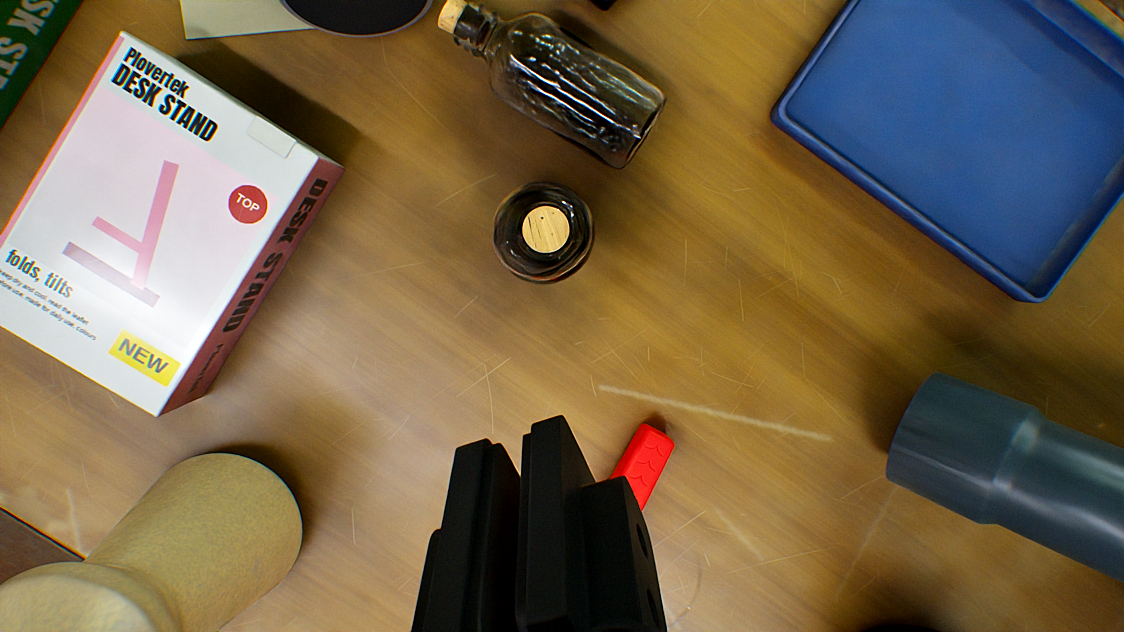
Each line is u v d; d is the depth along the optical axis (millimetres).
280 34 299
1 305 267
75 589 195
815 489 333
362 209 309
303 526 323
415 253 312
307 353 314
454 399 320
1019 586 344
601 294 318
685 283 319
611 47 306
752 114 312
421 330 316
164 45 297
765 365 325
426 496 324
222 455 302
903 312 326
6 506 315
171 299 270
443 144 307
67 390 311
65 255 266
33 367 309
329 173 289
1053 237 322
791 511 334
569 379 321
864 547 338
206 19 296
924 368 329
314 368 315
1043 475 258
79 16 294
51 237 265
